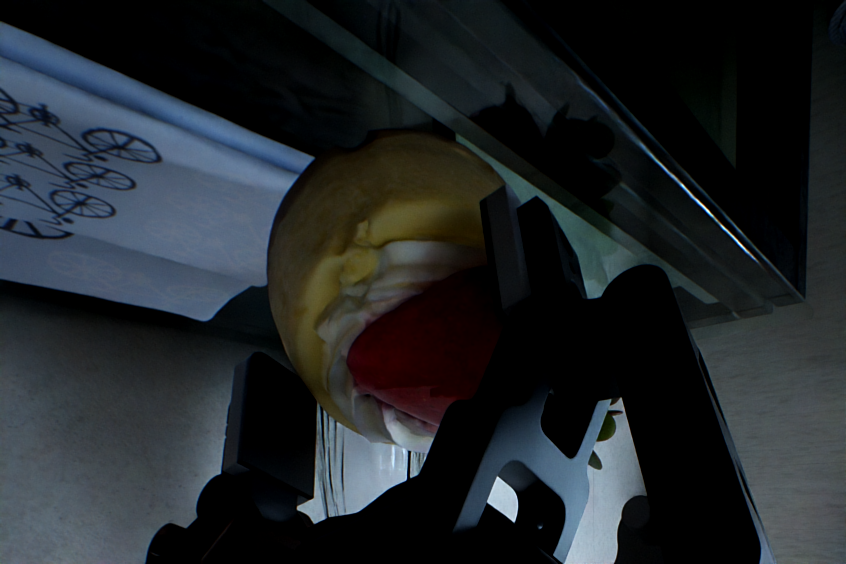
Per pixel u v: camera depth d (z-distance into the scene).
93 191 0.208
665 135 0.233
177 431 0.428
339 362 0.143
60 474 0.375
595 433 0.121
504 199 0.124
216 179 0.192
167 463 0.423
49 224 0.228
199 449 0.440
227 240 0.245
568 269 0.120
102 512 0.393
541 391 0.104
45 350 0.366
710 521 0.078
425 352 0.134
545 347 0.103
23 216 0.221
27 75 0.151
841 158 0.813
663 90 0.230
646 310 0.095
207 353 0.441
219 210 0.220
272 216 0.222
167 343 0.420
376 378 0.139
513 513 0.737
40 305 0.363
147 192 0.206
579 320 0.108
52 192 0.209
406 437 0.168
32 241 0.257
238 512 0.134
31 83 0.152
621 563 0.091
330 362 0.151
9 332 0.352
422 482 0.100
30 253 0.266
